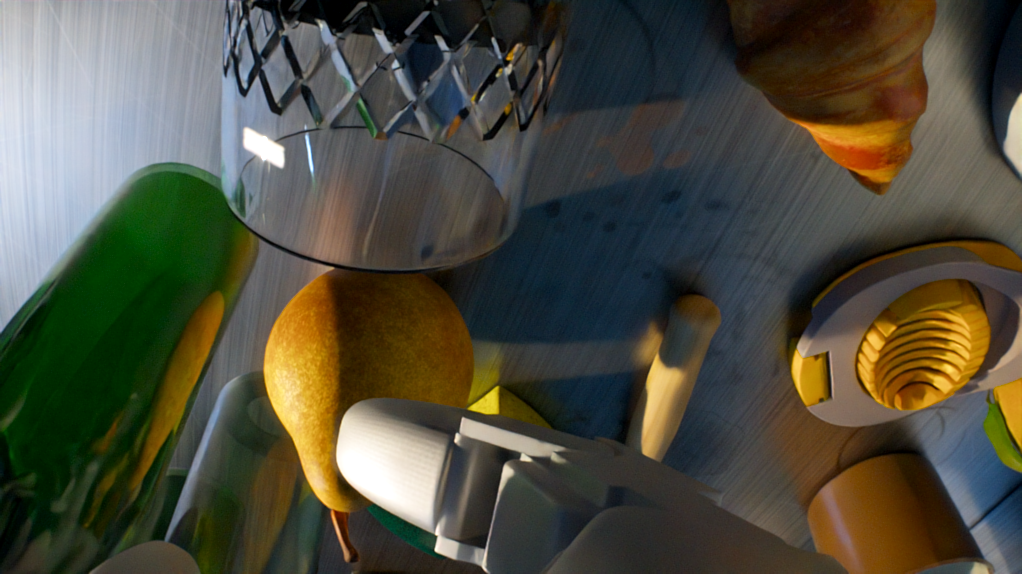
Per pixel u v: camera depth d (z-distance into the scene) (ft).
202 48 0.678
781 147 0.757
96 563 1.335
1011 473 1.171
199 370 0.964
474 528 0.414
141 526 1.228
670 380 0.895
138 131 0.734
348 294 0.707
